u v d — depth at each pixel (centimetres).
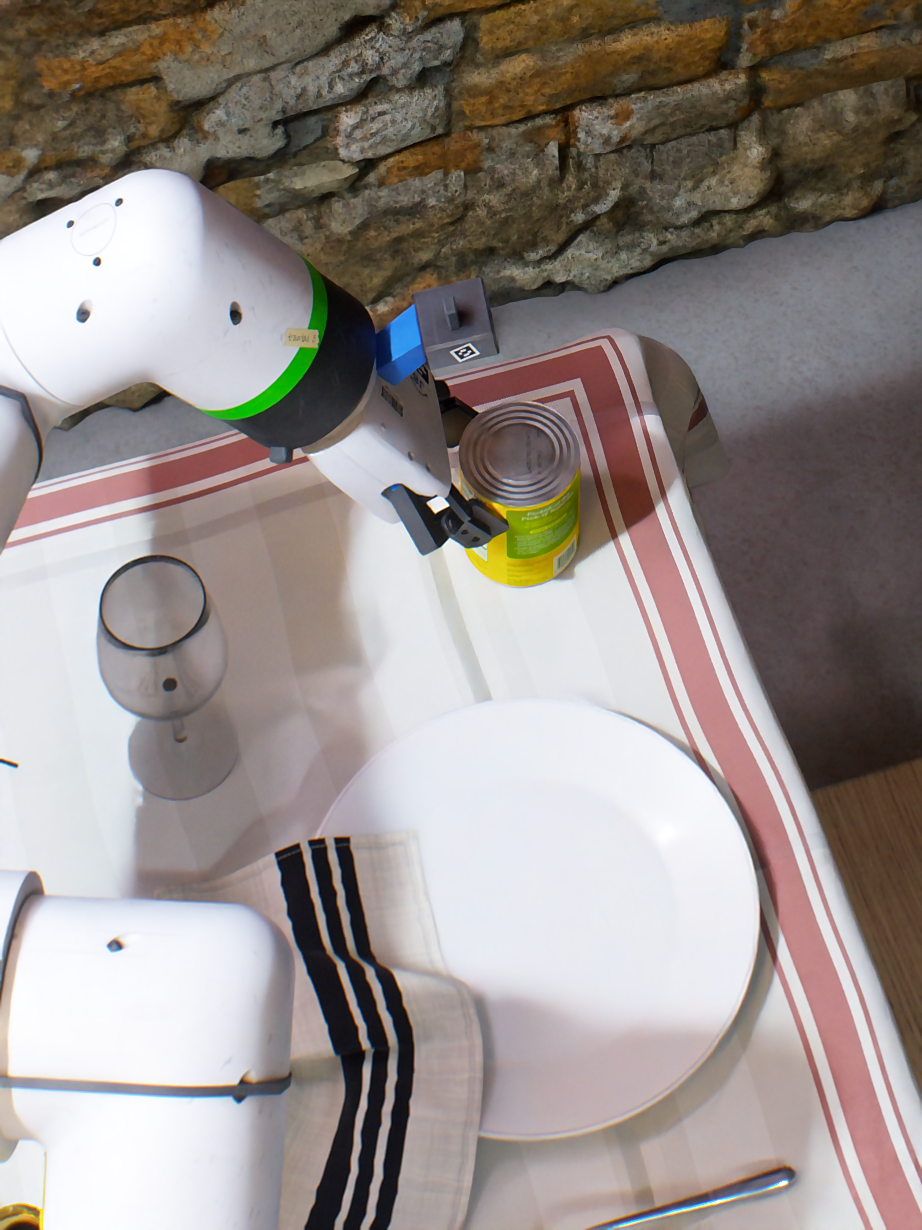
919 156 297.7
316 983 171.8
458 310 173.3
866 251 300.3
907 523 281.3
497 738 183.6
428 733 183.1
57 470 283.0
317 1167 168.7
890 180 299.7
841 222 302.4
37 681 187.1
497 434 186.9
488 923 177.2
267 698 186.7
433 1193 167.3
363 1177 167.7
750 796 182.9
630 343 203.0
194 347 162.2
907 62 288.5
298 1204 167.6
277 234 275.3
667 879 179.1
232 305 162.7
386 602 190.9
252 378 165.6
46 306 161.2
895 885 211.8
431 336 172.5
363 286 284.0
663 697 187.1
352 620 190.1
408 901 177.8
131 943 131.5
